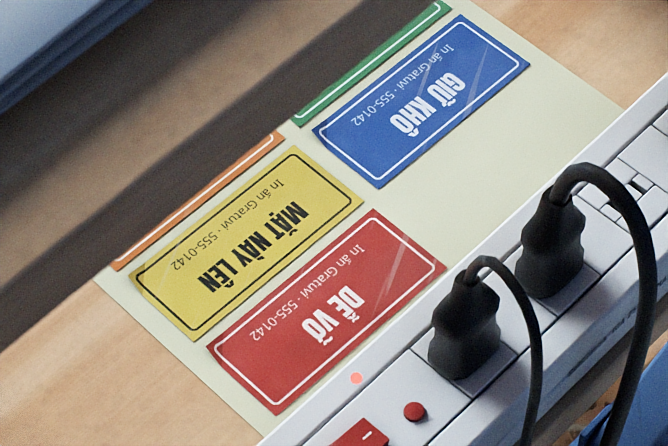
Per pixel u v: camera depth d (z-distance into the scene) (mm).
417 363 607
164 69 343
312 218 688
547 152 703
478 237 680
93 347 658
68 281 329
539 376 559
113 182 328
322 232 684
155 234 687
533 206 644
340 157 705
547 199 589
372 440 586
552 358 606
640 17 744
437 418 594
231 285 671
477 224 684
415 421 594
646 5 748
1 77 328
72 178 328
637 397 937
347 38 354
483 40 738
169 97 339
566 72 727
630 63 729
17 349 659
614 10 747
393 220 687
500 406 596
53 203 325
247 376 648
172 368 652
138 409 642
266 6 352
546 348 609
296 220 688
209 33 348
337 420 595
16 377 652
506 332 613
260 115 347
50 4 335
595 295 621
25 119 337
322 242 682
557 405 636
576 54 733
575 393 639
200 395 645
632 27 741
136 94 340
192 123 335
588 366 636
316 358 651
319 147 709
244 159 706
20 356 657
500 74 727
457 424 593
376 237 682
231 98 338
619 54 732
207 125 335
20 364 655
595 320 615
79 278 332
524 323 615
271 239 683
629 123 665
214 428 636
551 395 622
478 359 598
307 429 594
